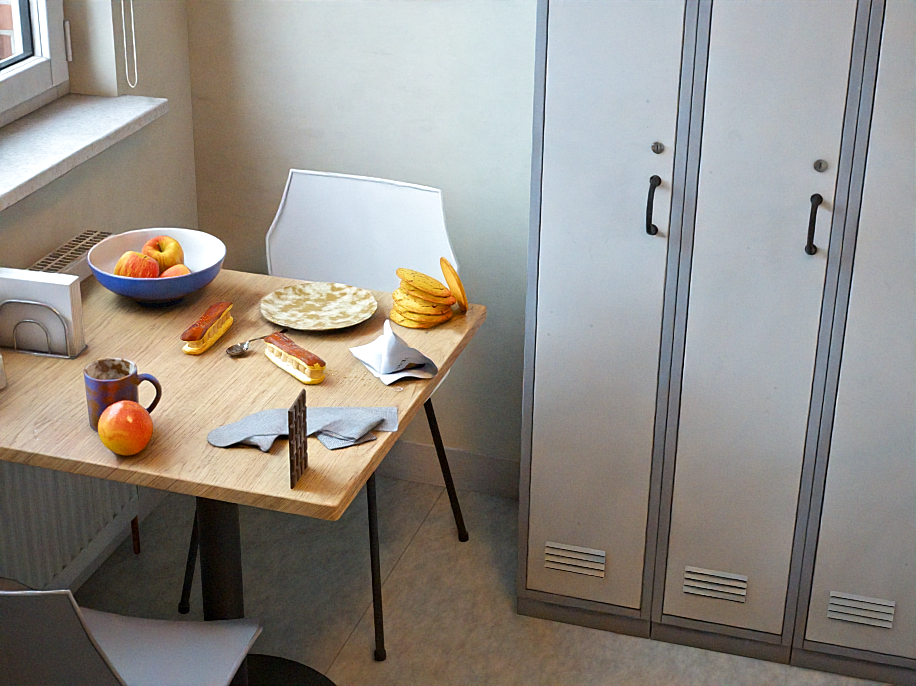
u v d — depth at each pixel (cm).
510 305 342.7
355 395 242.9
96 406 228.1
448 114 329.2
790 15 254.2
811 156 262.5
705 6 257.8
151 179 333.4
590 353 289.5
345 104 335.4
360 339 261.5
